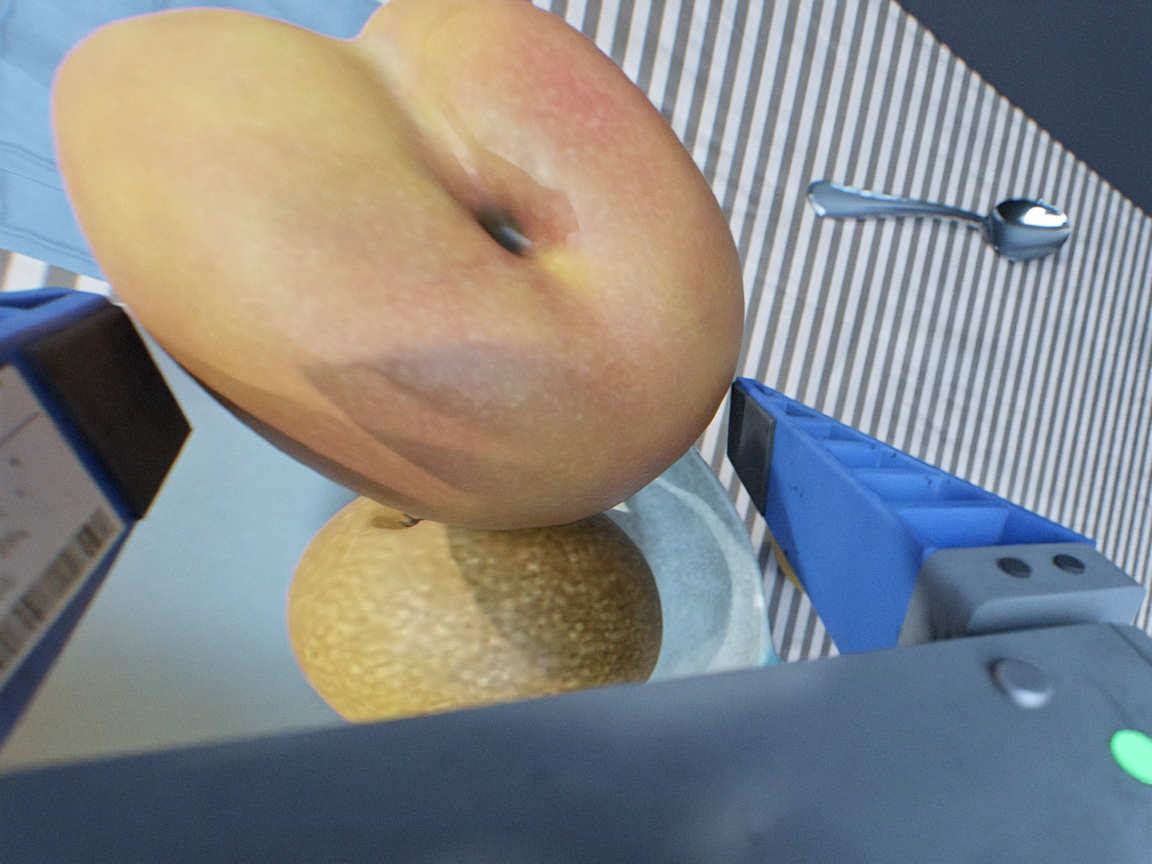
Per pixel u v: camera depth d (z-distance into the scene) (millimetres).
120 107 79
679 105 356
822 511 105
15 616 67
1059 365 497
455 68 91
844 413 411
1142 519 550
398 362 87
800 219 391
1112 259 519
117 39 82
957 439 454
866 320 416
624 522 216
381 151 86
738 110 371
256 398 89
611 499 125
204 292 81
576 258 100
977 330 458
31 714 131
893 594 88
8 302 83
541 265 99
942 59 434
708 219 111
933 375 442
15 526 69
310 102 83
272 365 85
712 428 372
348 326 84
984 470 467
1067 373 501
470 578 140
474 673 141
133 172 79
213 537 161
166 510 152
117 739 142
